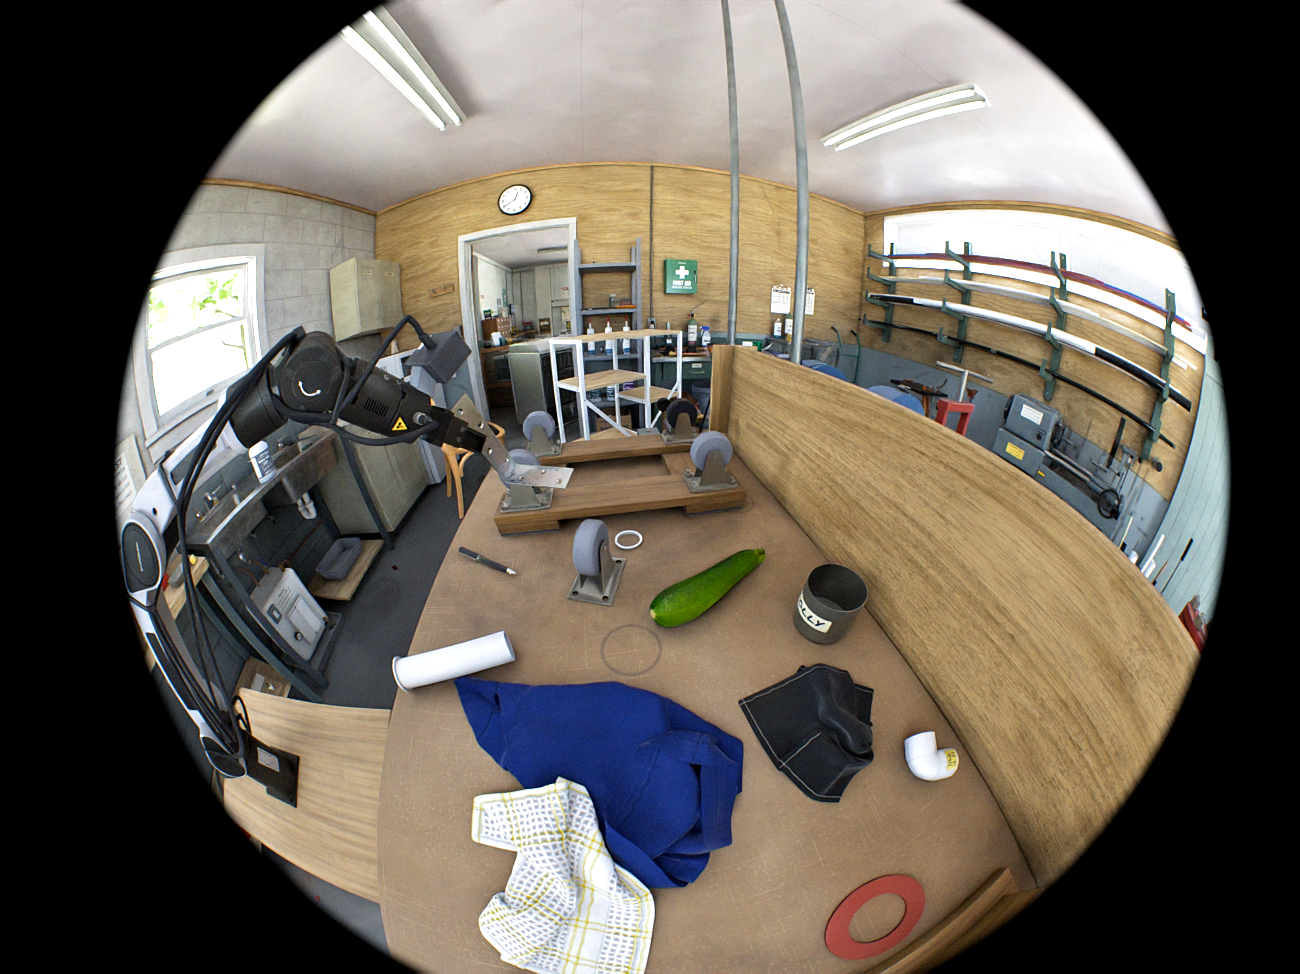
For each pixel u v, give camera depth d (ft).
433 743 0.639
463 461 5.932
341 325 4.290
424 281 6.143
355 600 3.740
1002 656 0.530
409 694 0.773
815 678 0.915
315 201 1.923
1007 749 0.362
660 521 1.855
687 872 0.389
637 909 0.272
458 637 1.067
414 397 0.761
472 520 1.800
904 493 1.027
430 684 0.842
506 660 0.962
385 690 2.573
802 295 1.583
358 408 0.584
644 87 2.673
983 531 0.678
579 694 0.885
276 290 2.020
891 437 1.068
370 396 0.605
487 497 2.041
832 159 4.592
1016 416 3.744
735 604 1.321
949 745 0.576
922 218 5.447
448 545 5.435
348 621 3.312
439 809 0.432
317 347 0.394
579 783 0.632
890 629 1.080
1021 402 3.569
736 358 2.419
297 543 3.321
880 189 5.354
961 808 0.334
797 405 1.706
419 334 0.730
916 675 0.891
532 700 0.848
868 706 0.819
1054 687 0.298
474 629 1.119
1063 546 0.387
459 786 0.534
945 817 0.337
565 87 2.375
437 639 1.033
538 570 1.473
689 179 6.466
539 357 9.225
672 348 7.403
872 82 1.475
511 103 2.442
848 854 0.365
